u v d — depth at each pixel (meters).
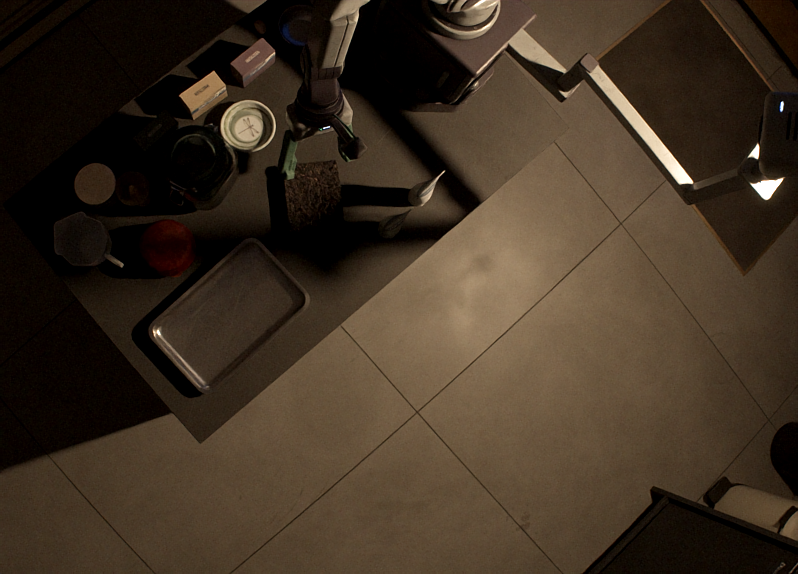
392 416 1.978
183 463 1.872
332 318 1.173
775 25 2.219
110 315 1.114
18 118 1.868
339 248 1.184
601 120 2.160
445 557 1.969
